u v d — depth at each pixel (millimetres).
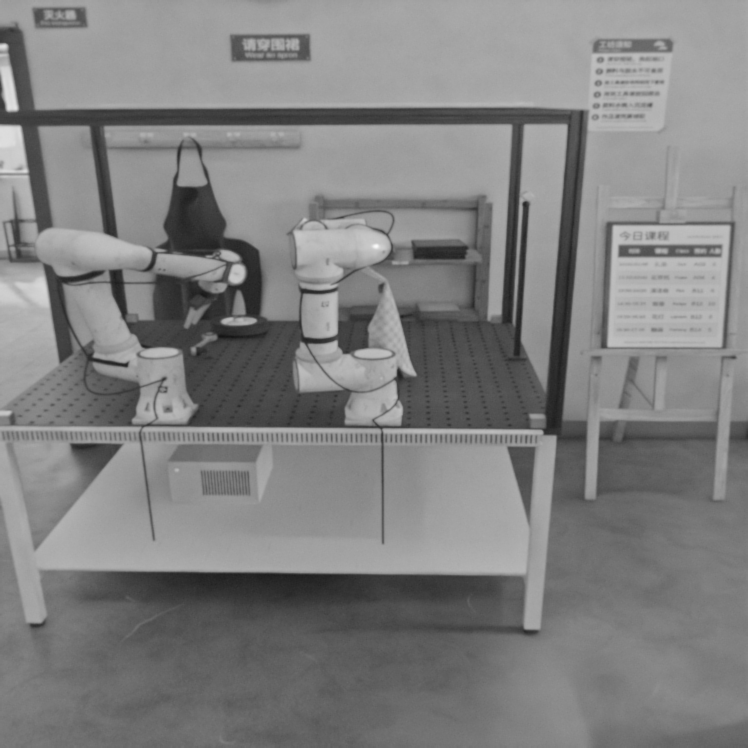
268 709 2385
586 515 3491
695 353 3459
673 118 3678
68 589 2977
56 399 2675
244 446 3217
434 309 3797
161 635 2718
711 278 3434
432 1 3518
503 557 2767
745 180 3775
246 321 3412
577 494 3678
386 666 2564
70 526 2982
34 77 3670
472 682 2492
